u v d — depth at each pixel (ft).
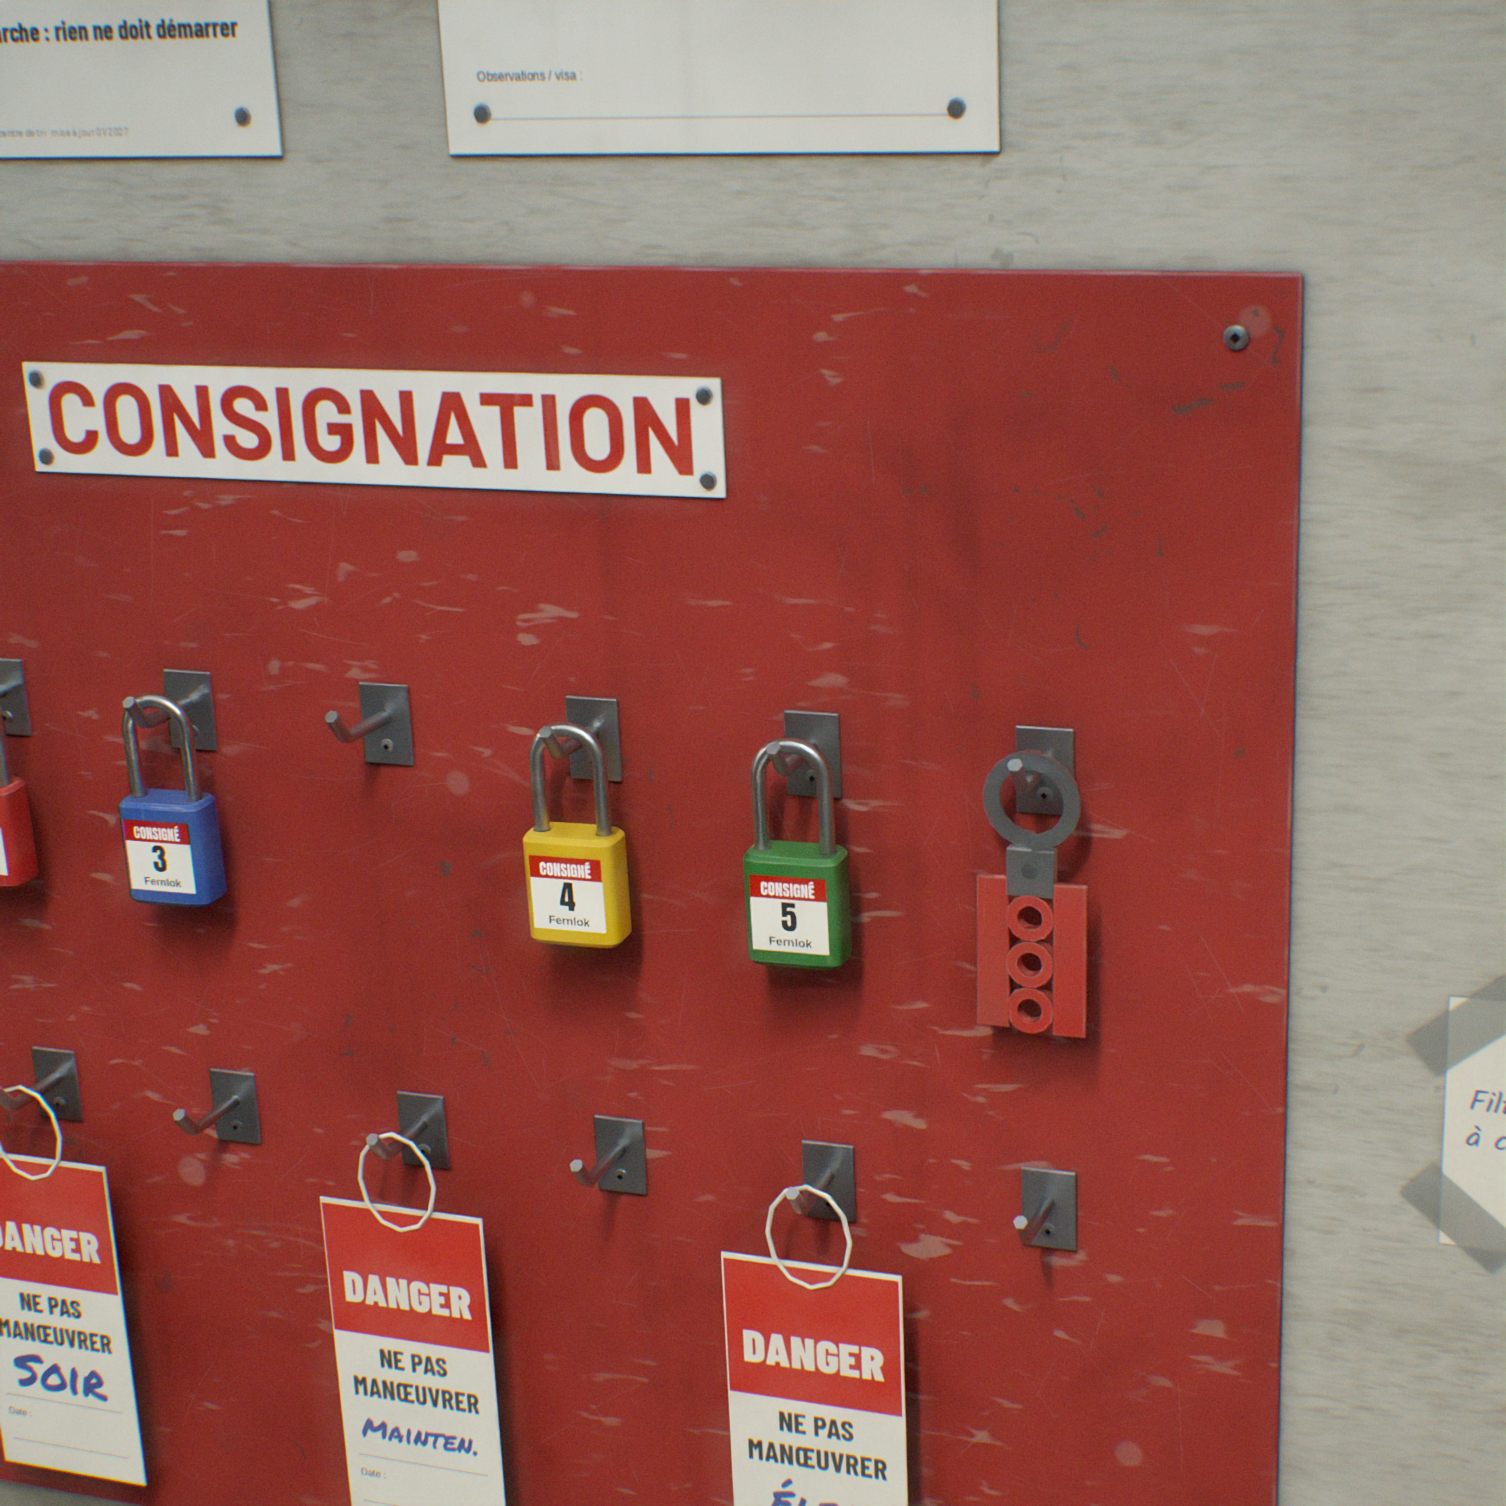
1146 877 3.277
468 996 3.662
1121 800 3.256
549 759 3.503
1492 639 3.062
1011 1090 3.430
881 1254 3.571
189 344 3.488
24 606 3.704
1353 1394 3.422
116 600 3.651
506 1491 3.911
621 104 3.200
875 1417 3.543
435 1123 3.739
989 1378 3.576
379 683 3.548
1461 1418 3.382
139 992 3.848
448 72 3.260
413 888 3.637
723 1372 3.716
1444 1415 3.388
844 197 3.153
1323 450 3.059
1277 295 3.005
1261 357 3.033
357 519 3.487
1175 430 3.092
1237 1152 3.352
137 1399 4.095
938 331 3.149
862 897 3.414
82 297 3.520
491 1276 3.797
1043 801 3.280
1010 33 3.029
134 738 3.598
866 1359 3.519
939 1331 3.579
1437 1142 3.276
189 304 3.470
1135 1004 3.335
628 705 3.440
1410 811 3.158
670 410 3.285
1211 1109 3.345
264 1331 3.968
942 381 3.166
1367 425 3.034
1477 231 2.929
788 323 3.207
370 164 3.342
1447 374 2.987
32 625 3.710
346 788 3.622
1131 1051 3.357
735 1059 3.552
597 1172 3.565
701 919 3.503
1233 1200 3.374
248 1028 3.803
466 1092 3.713
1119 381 3.096
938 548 3.233
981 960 3.297
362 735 3.488
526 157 3.270
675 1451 3.786
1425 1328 3.359
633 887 3.522
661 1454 3.796
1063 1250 3.478
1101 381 3.103
